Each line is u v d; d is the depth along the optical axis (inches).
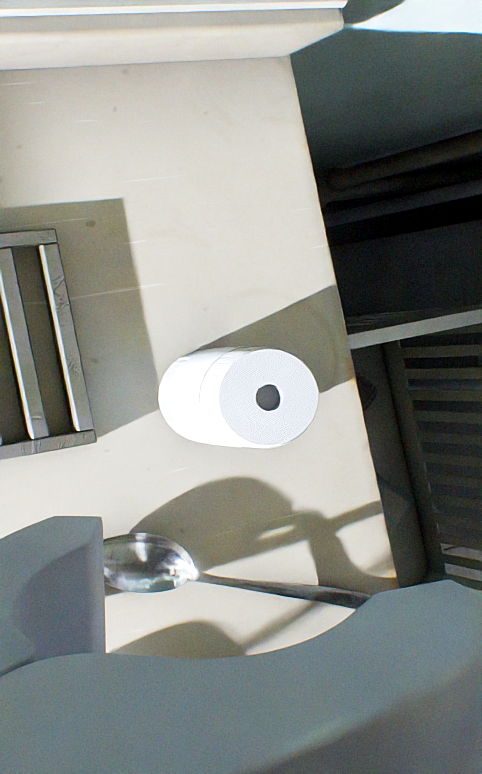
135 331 17.95
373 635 8.63
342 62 23.45
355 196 51.74
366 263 56.99
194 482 18.45
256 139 18.93
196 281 18.44
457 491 55.23
